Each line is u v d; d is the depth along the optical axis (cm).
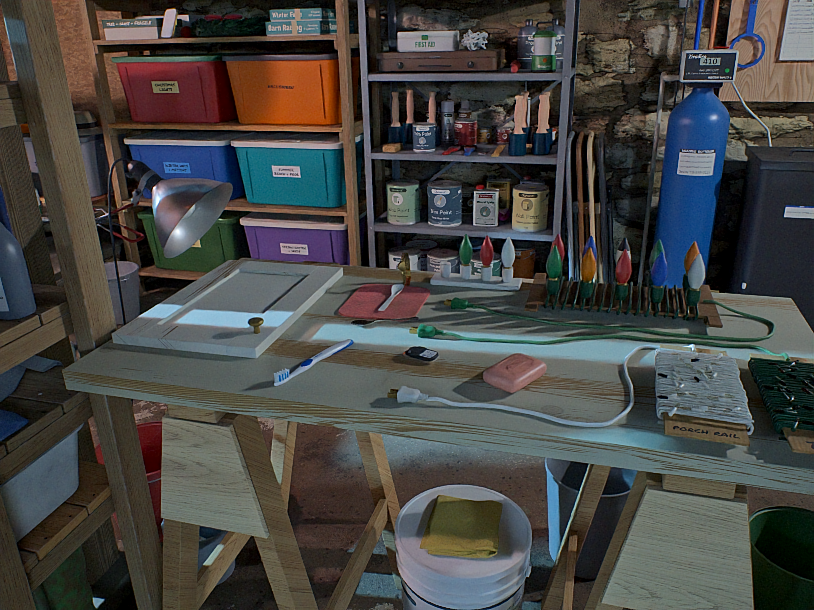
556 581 160.3
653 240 345.6
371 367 108.5
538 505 205.2
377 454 163.0
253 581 179.2
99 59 335.3
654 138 320.4
